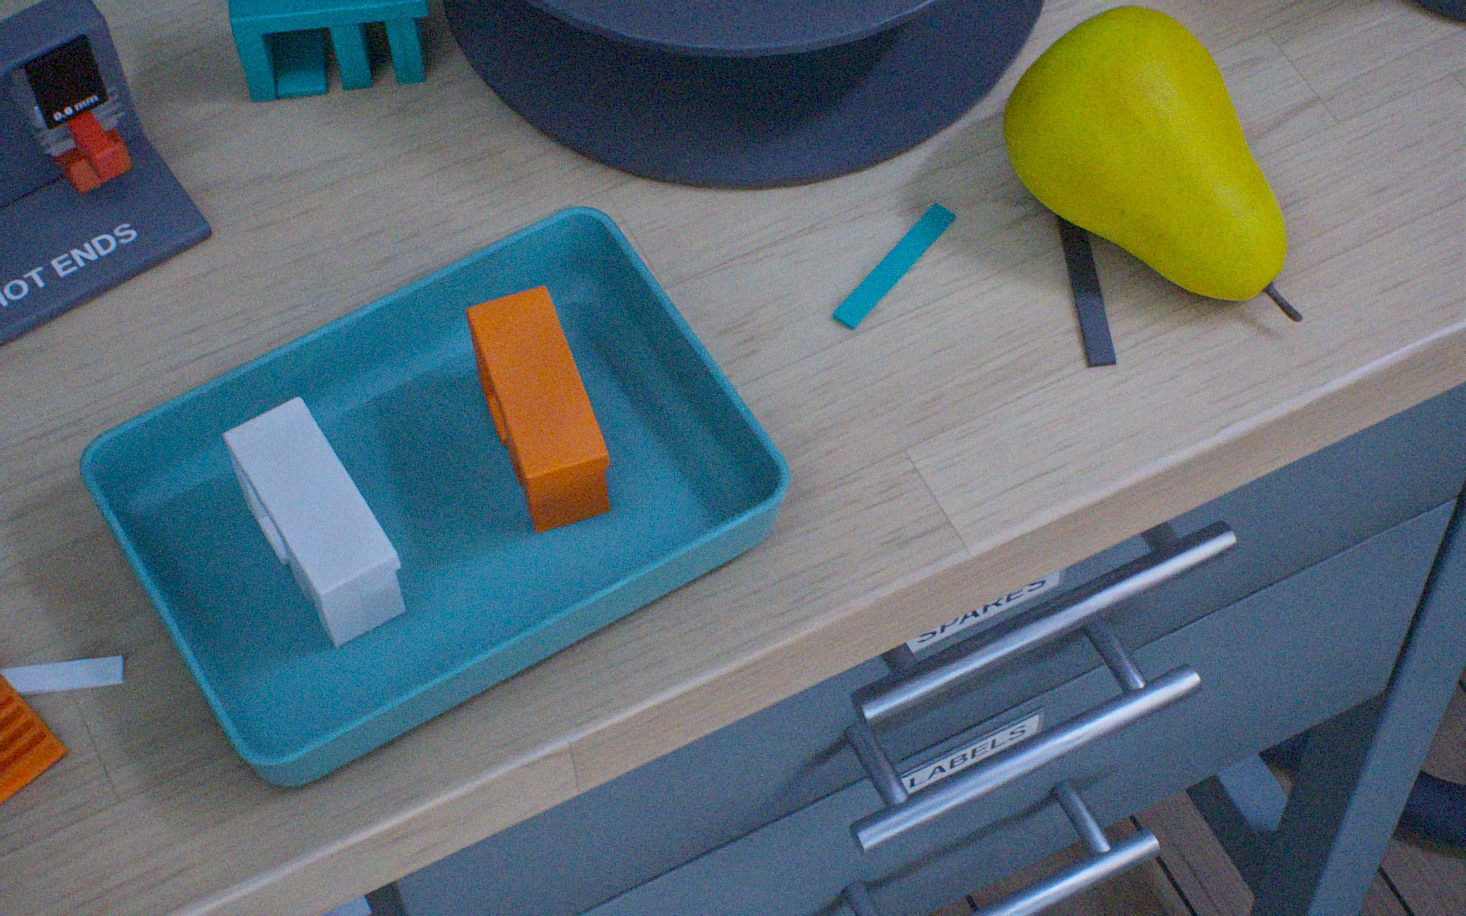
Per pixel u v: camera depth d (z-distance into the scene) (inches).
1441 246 33.31
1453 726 69.02
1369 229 33.47
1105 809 46.66
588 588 31.09
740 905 42.32
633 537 31.41
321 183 34.22
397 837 30.16
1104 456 31.94
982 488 31.76
